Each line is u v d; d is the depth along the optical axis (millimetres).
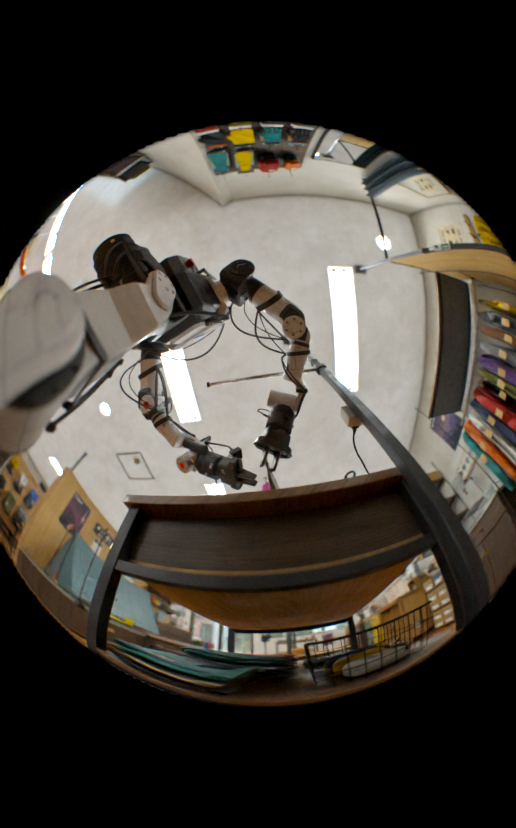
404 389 2107
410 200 808
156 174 874
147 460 2490
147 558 302
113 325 222
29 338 65
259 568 286
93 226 1075
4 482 1390
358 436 2372
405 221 1203
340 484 371
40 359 82
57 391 110
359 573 226
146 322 278
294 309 633
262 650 3448
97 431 2287
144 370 738
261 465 612
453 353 1200
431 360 1820
